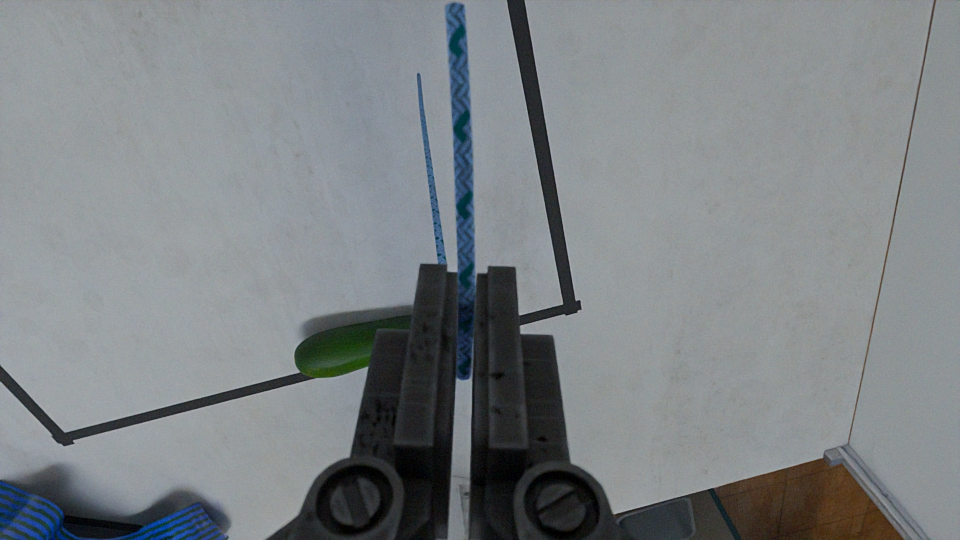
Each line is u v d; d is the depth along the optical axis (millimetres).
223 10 437
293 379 641
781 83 528
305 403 663
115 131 474
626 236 597
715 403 758
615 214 581
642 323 665
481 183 543
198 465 694
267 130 490
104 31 433
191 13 435
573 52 489
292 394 653
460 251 89
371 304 601
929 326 620
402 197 540
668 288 642
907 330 657
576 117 520
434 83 487
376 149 512
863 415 790
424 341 85
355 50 465
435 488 79
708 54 505
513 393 78
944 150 539
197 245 539
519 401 77
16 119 458
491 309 91
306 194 526
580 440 761
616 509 858
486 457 74
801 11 495
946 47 506
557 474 72
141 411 637
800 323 699
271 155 502
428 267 99
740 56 509
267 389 644
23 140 467
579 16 473
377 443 80
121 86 456
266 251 552
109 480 689
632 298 642
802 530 2362
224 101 473
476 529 87
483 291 96
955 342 589
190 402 639
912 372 667
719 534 1777
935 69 524
